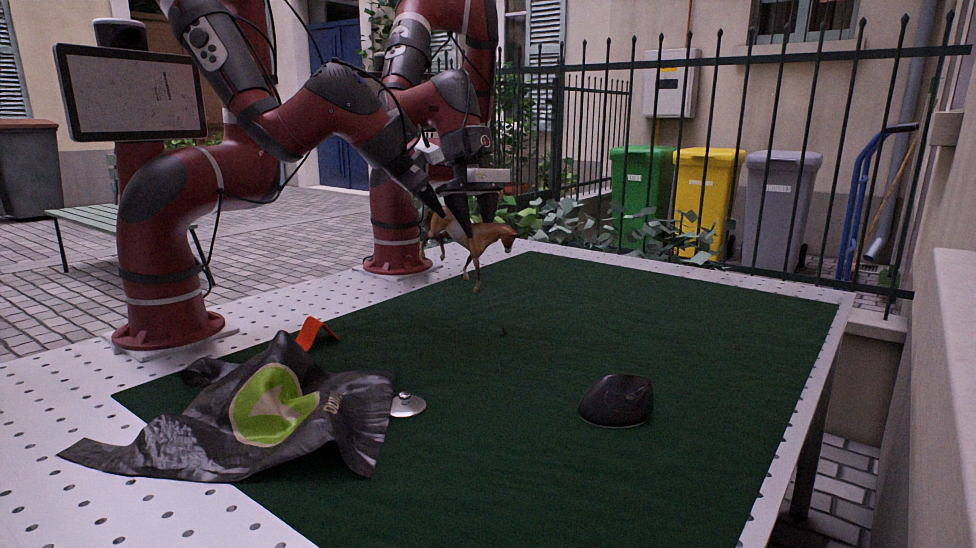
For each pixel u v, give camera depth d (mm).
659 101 5166
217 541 617
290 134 901
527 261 1796
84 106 959
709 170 4304
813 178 3934
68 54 928
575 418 870
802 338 1189
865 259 4481
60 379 987
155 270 1075
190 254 1144
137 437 775
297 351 938
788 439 819
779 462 765
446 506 673
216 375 981
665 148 4608
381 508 669
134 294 1090
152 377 997
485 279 1597
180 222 1062
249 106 901
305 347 1116
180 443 760
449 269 1701
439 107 1051
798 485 1647
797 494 1655
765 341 1172
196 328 1155
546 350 1120
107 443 796
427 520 650
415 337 1180
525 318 1295
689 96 5005
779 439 817
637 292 1490
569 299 1430
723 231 4427
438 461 760
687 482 720
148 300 1093
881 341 1958
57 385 965
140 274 1069
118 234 1042
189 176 1028
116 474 730
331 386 959
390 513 661
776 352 1118
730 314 1330
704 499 688
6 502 676
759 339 1182
